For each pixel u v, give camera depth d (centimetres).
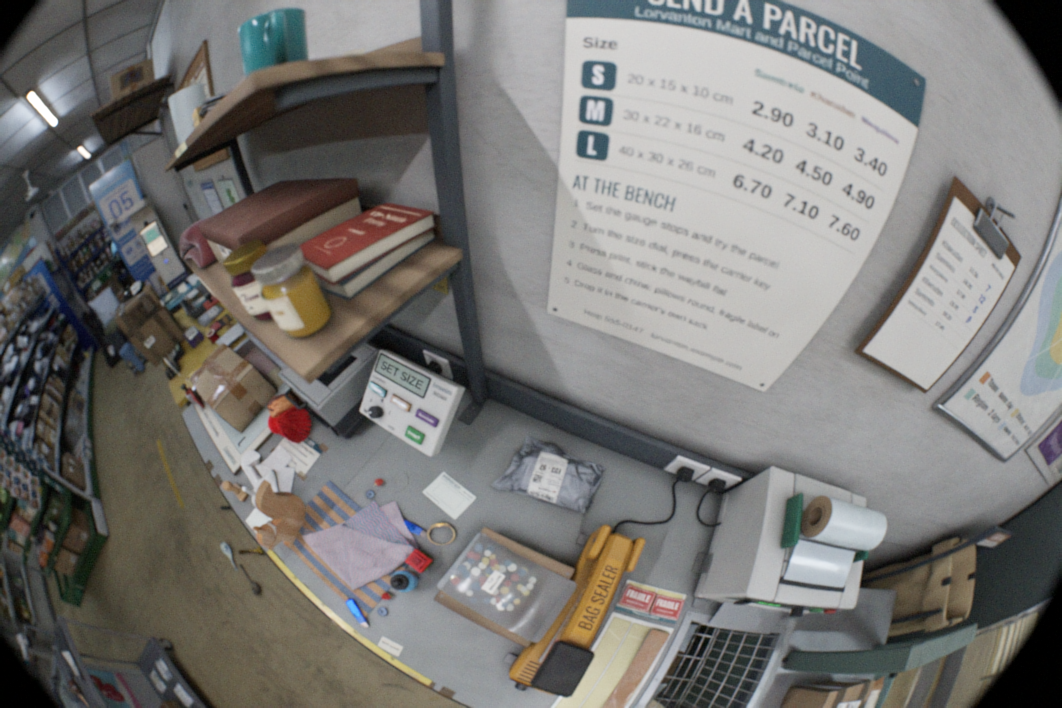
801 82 14.4
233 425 68.1
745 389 45.5
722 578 40.2
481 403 82.7
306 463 68.6
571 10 20.1
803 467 48.2
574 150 34.0
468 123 37.5
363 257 38.2
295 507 54.7
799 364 36.6
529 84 29.9
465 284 53.1
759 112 19.8
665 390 55.8
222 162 81.3
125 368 187.3
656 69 22.1
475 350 66.8
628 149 30.8
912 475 28.5
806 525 33.5
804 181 21.8
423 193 51.0
